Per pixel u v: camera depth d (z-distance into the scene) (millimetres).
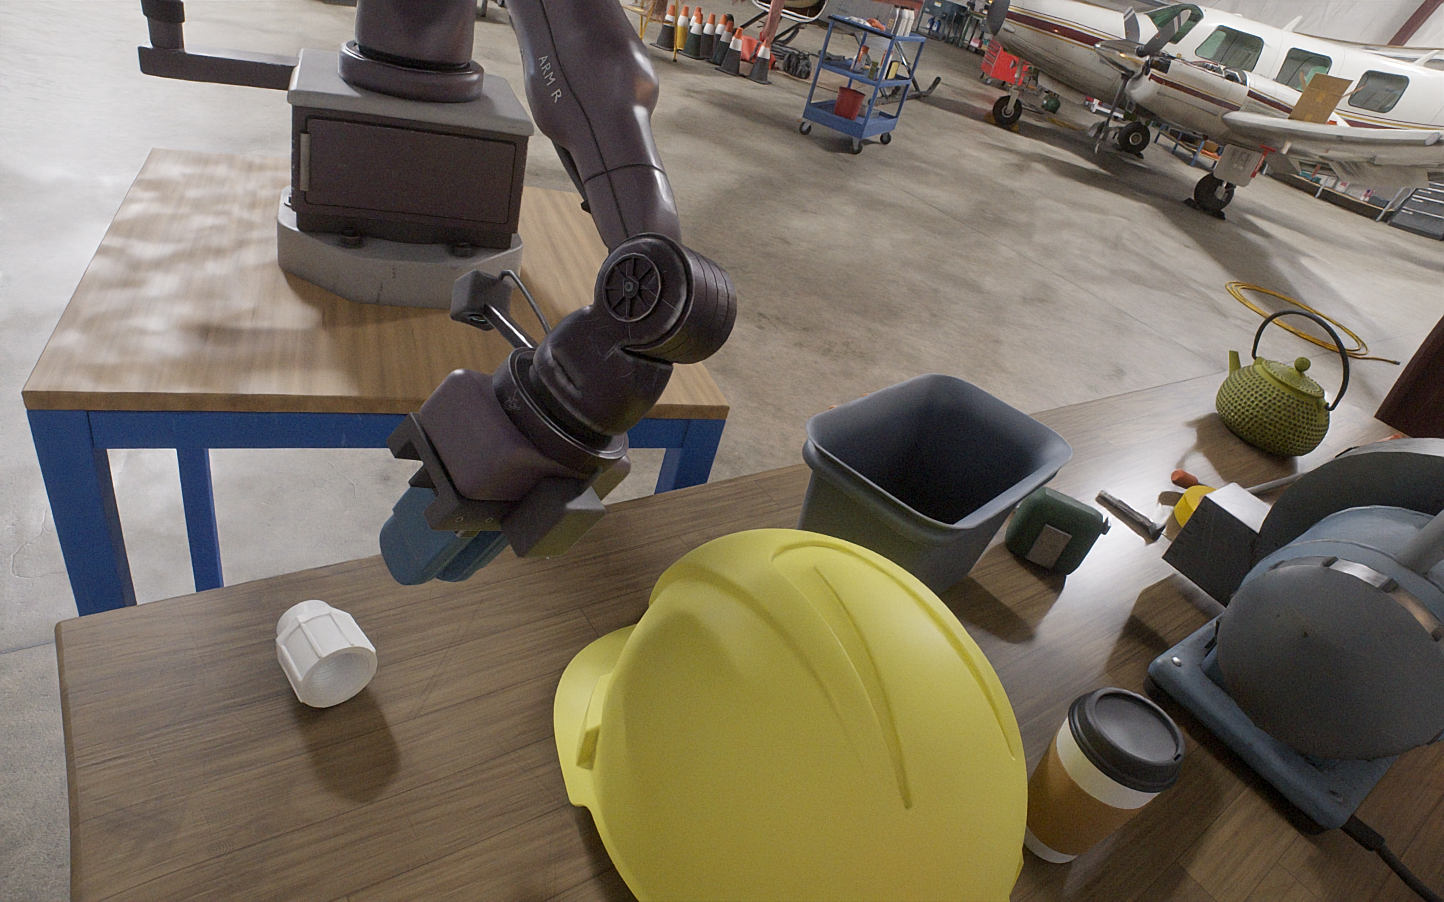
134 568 1605
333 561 1761
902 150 7149
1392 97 9509
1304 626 490
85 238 2600
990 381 3449
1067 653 650
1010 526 740
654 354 349
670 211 362
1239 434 1117
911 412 659
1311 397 1067
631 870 373
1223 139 8106
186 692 437
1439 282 9585
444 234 793
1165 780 424
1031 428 649
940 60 15828
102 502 618
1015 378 3543
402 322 751
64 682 421
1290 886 509
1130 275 5567
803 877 320
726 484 724
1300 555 524
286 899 365
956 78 13668
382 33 695
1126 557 790
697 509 684
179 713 426
